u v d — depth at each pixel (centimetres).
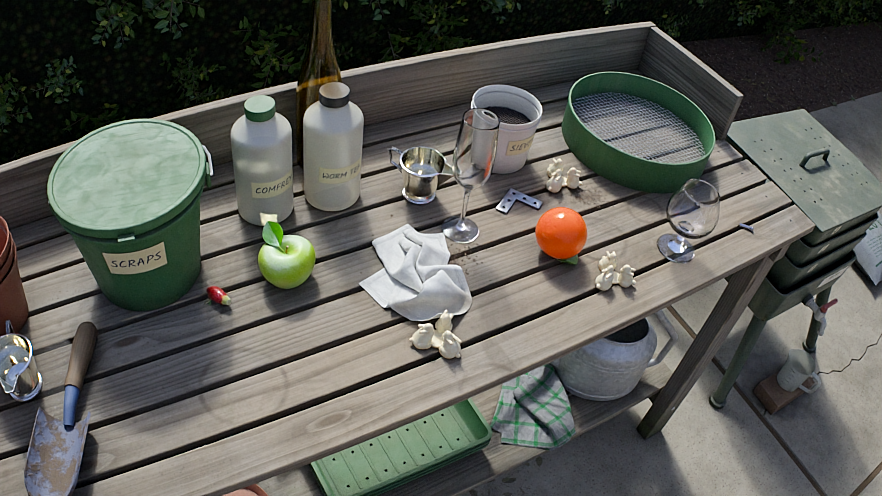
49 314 88.6
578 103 140.0
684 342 207.0
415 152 112.9
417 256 101.5
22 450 74.4
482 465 149.7
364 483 139.7
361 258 104.0
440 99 130.9
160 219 78.7
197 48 208.6
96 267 84.0
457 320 98.2
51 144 203.5
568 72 143.7
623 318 102.1
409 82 124.0
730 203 124.9
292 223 107.2
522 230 112.4
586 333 99.3
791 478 175.5
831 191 159.6
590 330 99.8
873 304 229.7
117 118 211.9
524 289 103.7
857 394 199.0
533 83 140.8
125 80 202.0
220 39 210.9
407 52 260.6
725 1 335.4
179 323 91.4
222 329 91.8
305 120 100.0
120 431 78.6
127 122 89.8
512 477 169.9
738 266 113.5
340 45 240.7
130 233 77.1
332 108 98.2
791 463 179.1
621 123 137.8
